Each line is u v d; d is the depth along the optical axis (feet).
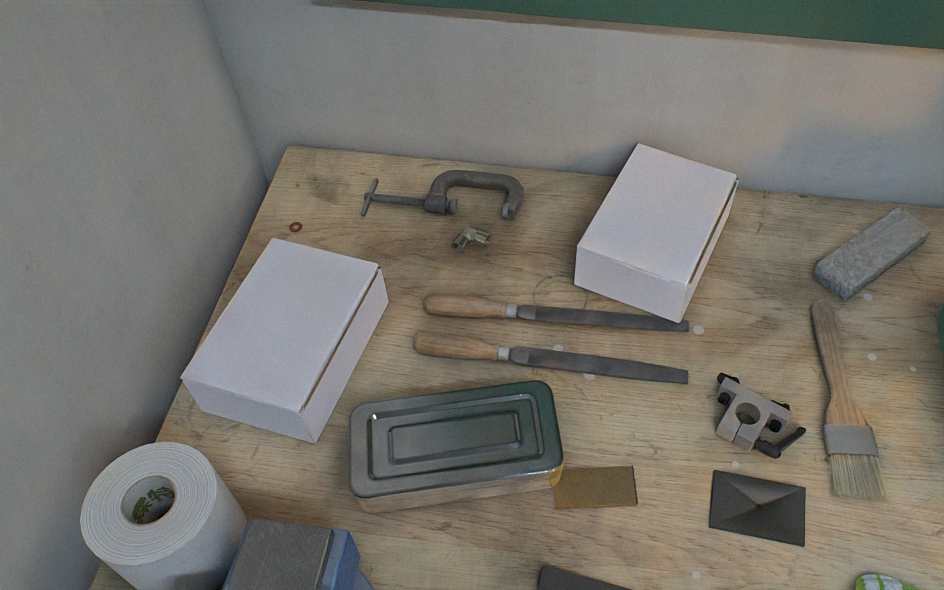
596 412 2.790
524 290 3.099
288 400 2.547
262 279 2.831
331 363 2.665
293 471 2.645
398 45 3.099
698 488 2.629
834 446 2.680
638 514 2.574
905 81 2.958
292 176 3.445
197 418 2.755
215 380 2.587
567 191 3.414
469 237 3.203
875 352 2.953
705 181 3.147
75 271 2.462
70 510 2.559
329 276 2.843
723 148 3.308
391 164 3.496
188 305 3.171
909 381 2.881
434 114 3.349
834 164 3.304
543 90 3.185
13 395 2.250
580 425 2.759
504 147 3.446
